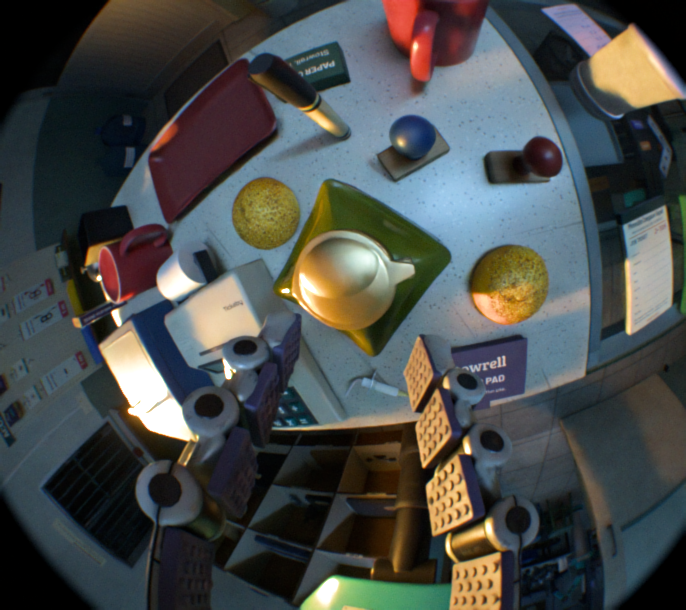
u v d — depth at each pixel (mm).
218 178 233
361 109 177
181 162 231
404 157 173
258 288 233
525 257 168
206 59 846
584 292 183
